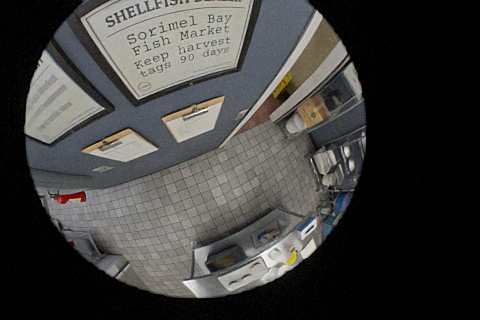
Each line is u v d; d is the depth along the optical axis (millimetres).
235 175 1684
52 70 85
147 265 1078
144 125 384
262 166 1714
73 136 245
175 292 787
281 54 290
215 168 1733
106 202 1499
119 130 342
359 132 691
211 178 1680
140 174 1357
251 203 1510
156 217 1460
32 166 189
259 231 1135
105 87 188
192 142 864
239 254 986
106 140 332
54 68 85
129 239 1274
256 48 244
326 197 1338
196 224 1425
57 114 151
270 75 398
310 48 1127
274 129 1939
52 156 247
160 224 1418
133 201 1540
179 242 1306
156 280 924
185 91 314
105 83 180
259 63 307
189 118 421
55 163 291
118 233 1297
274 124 1975
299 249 518
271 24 175
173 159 1217
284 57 309
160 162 1099
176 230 1386
